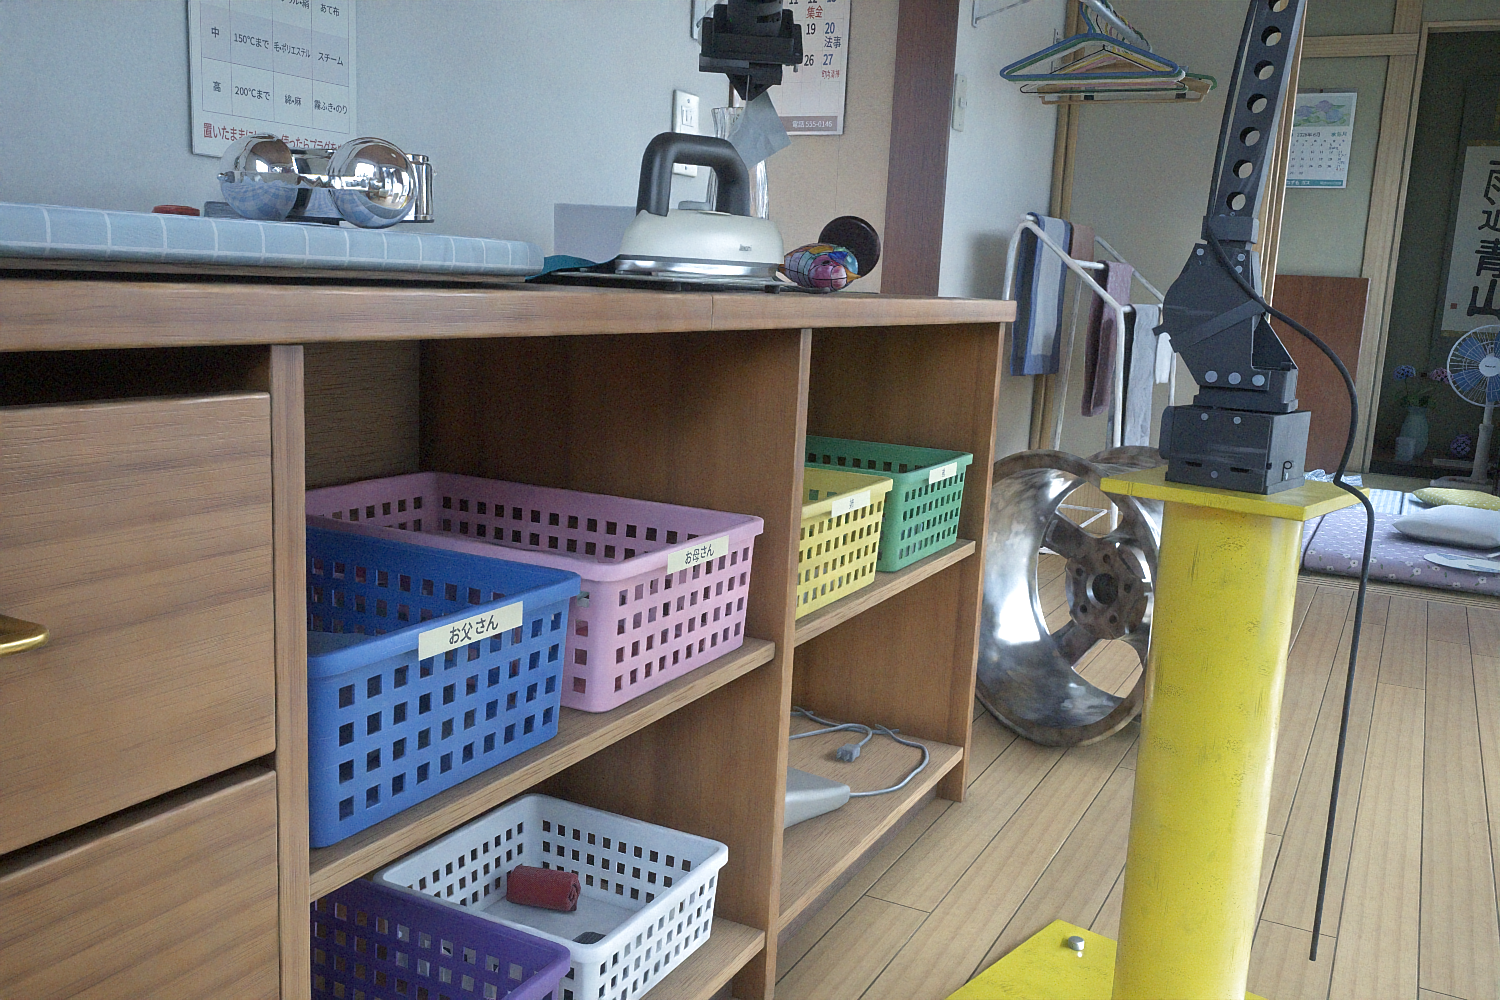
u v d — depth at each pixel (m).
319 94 1.331
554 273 1.185
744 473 1.325
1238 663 1.136
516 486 1.423
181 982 0.688
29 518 0.580
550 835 1.453
